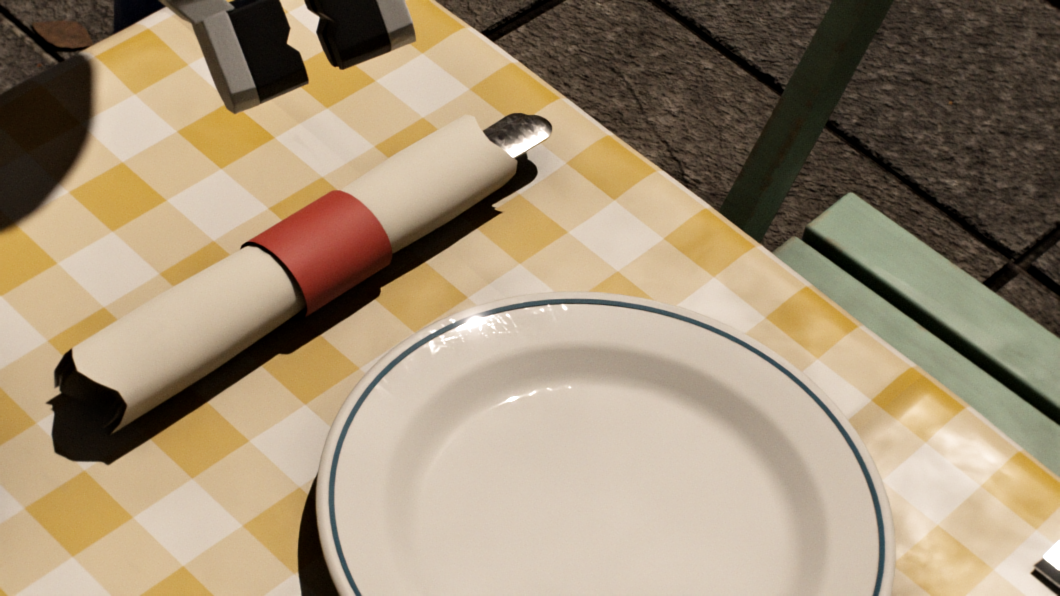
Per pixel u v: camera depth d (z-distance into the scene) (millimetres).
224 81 419
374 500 759
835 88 1236
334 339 824
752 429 806
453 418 795
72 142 873
